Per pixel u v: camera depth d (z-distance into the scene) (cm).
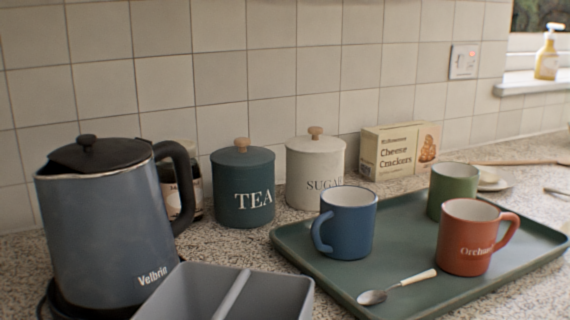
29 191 78.6
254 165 77.8
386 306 60.4
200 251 74.8
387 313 59.0
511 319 58.2
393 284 65.1
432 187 81.4
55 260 54.4
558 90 135.6
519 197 94.2
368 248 71.3
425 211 86.7
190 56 83.7
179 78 84.2
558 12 1722.5
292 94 95.6
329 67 97.3
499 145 126.7
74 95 76.9
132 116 82.7
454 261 65.8
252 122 93.7
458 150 122.3
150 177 56.0
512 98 126.7
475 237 63.4
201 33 83.2
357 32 97.5
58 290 57.7
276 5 87.6
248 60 88.9
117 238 53.5
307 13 91.0
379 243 75.8
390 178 103.3
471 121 122.0
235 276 49.6
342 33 96.0
